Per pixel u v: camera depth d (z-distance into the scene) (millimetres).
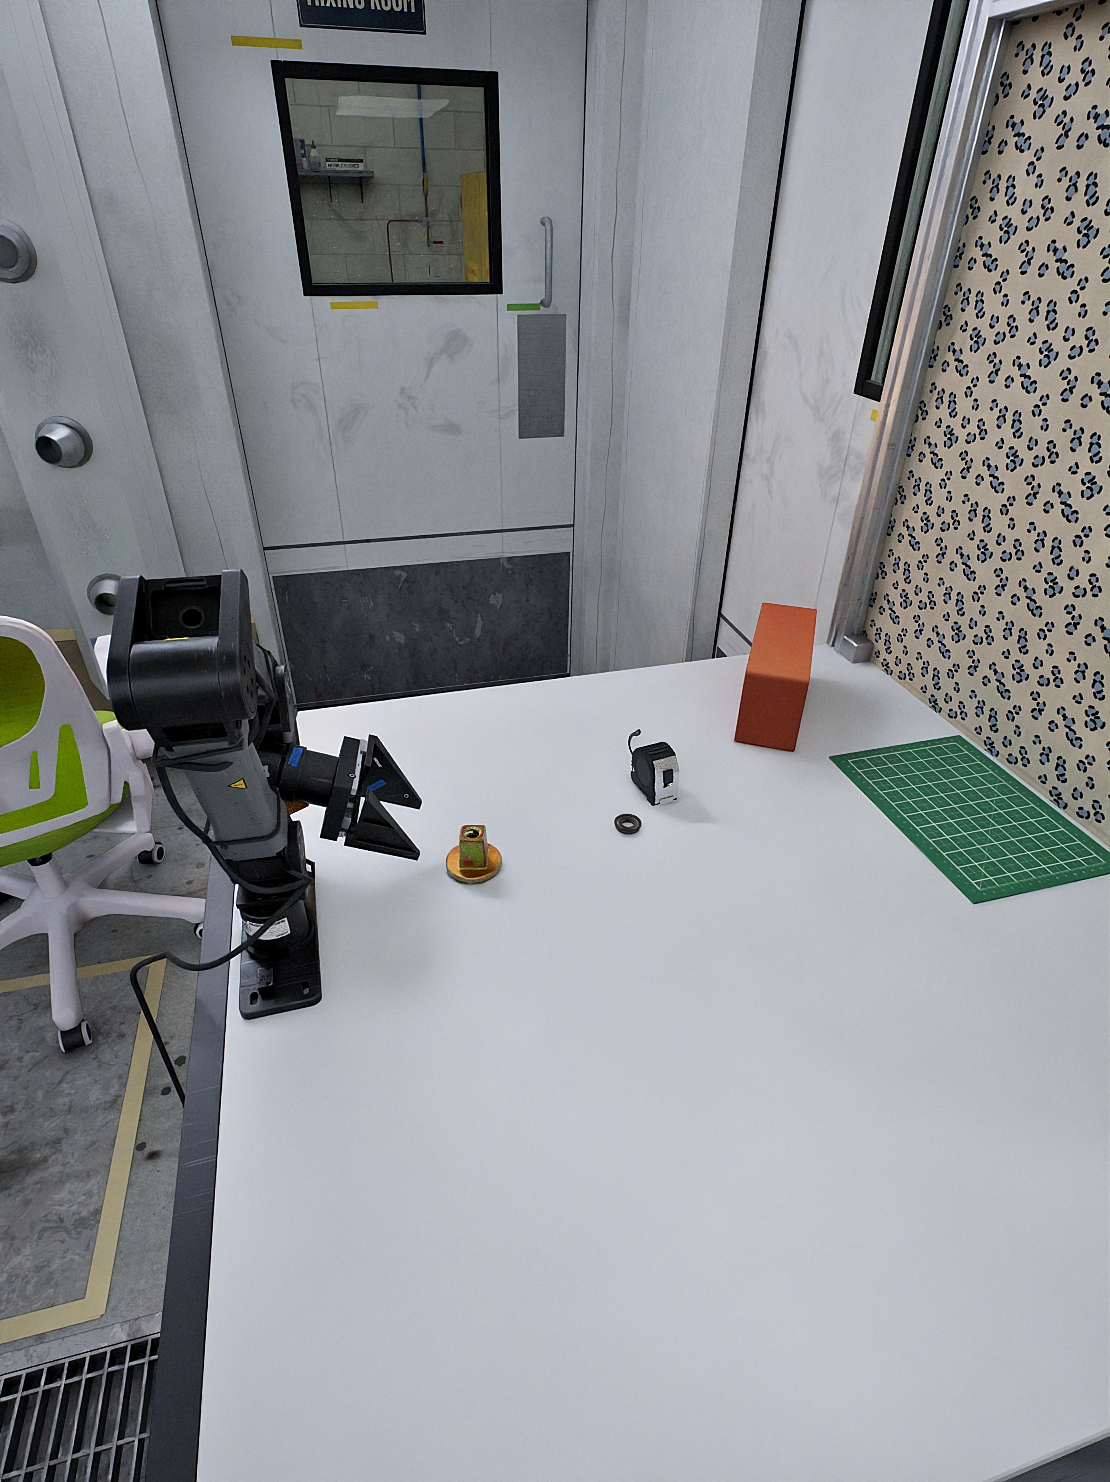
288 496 2473
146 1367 1258
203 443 2184
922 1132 681
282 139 2008
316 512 2520
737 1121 687
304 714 1224
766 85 1541
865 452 1490
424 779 1090
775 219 1671
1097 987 811
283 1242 603
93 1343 1283
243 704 568
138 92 1775
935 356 1150
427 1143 667
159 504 2198
